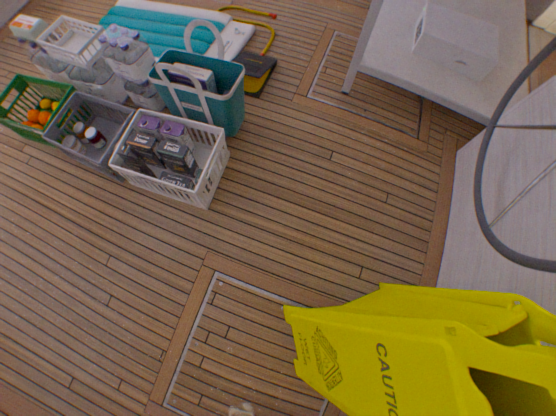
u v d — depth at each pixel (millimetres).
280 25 1454
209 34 1314
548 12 1474
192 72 991
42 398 867
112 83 1105
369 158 1198
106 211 1106
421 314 427
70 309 976
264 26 1438
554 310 502
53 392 876
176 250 1065
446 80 1072
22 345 923
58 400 868
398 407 341
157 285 1022
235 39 1345
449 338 260
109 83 1089
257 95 1271
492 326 252
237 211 1116
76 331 951
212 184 1140
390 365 361
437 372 268
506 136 851
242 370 937
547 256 560
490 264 752
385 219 1116
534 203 648
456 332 250
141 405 879
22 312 962
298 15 1488
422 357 294
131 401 882
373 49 1108
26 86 1147
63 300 986
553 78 705
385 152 1209
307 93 1298
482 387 369
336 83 1322
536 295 554
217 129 997
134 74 963
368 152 1207
